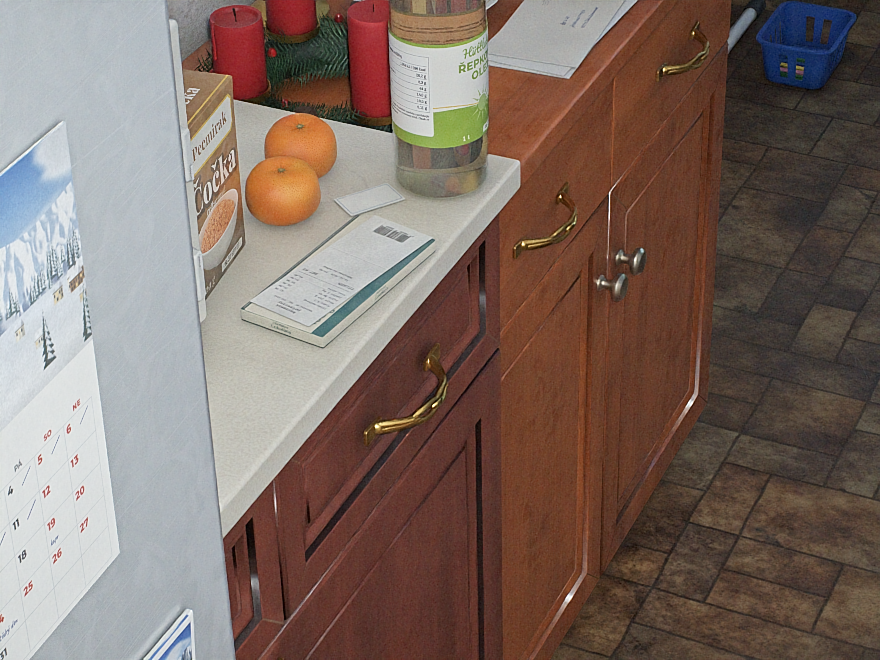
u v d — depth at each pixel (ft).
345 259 5.423
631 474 8.680
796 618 8.688
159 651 2.909
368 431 5.471
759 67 12.610
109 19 2.471
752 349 10.248
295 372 5.092
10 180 2.321
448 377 5.963
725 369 10.119
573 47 7.121
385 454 5.681
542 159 6.692
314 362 5.124
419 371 5.782
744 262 10.878
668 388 8.899
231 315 5.297
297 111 6.396
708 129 8.538
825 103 12.233
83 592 2.675
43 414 2.492
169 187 2.702
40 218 2.396
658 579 8.903
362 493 5.557
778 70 12.361
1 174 2.304
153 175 2.653
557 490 7.818
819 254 10.925
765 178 11.559
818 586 8.845
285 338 5.210
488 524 6.527
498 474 6.506
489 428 6.338
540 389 7.378
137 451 2.759
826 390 9.964
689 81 8.104
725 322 10.440
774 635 8.608
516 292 6.873
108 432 2.671
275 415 4.954
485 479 6.408
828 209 11.283
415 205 5.708
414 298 5.419
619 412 8.249
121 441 2.710
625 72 7.379
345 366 5.124
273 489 5.080
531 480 7.514
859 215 11.228
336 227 5.625
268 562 5.120
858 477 9.429
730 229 11.140
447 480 6.171
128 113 2.560
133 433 2.738
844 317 10.454
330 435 5.349
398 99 5.601
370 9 6.302
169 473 2.863
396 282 5.385
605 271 7.682
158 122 2.639
